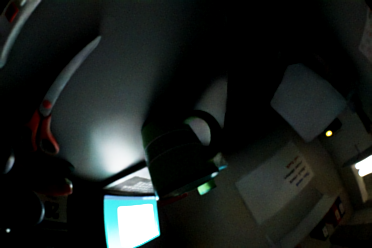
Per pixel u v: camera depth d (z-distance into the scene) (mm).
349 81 390
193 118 167
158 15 85
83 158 175
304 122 587
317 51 629
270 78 1406
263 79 708
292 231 692
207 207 1136
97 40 73
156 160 136
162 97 163
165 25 95
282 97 682
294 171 1074
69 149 145
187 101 190
